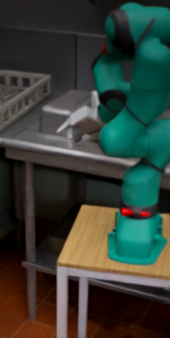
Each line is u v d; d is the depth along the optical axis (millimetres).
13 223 3450
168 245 2056
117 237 1988
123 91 2099
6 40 3129
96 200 3351
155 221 2002
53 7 2971
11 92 3106
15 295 3226
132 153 1891
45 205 3517
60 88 3115
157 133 1874
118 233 1993
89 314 3078
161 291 2661
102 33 2920
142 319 3030
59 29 3010
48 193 3473
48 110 2621
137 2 2772
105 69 2121
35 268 2868
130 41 1708
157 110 1795
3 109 2667
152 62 1699
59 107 2631
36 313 3097
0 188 3608
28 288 2955
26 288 3273
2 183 3586
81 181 3201
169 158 1918
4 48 3155
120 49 1752
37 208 3552
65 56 3023
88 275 1990
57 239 2897
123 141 1864
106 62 2124
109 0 2829
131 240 1965
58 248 2907
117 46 1743
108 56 2093
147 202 1971
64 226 3021
